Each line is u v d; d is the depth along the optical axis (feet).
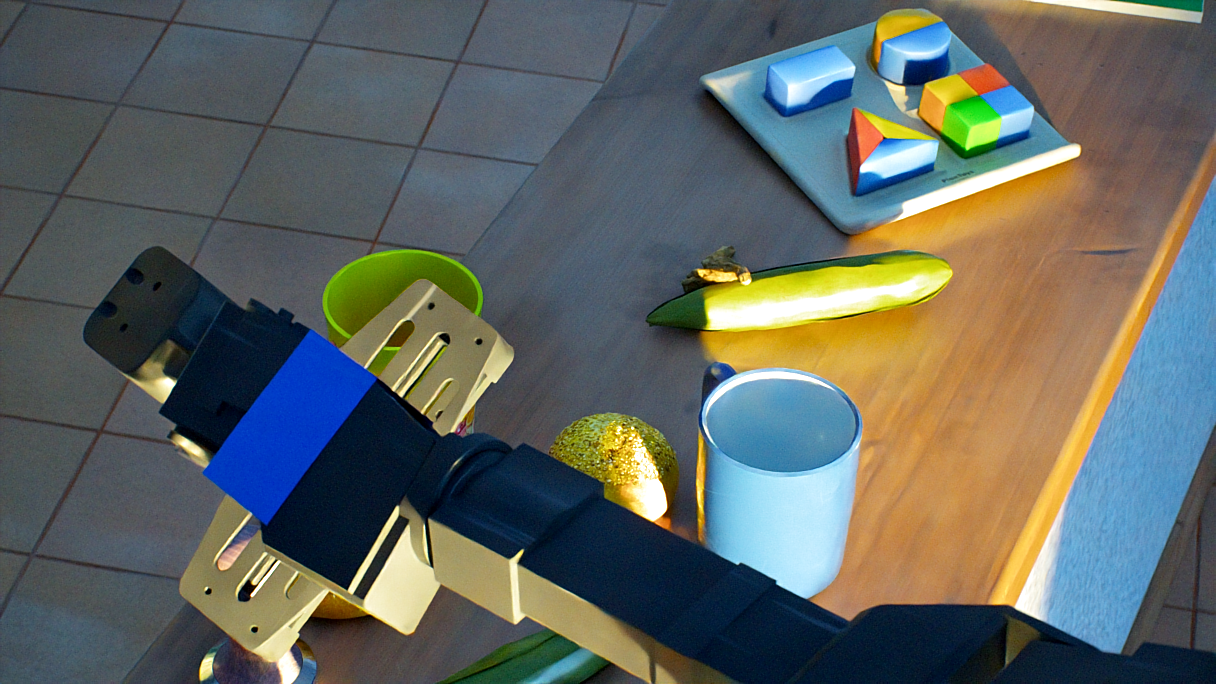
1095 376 4.866
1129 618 8.321
